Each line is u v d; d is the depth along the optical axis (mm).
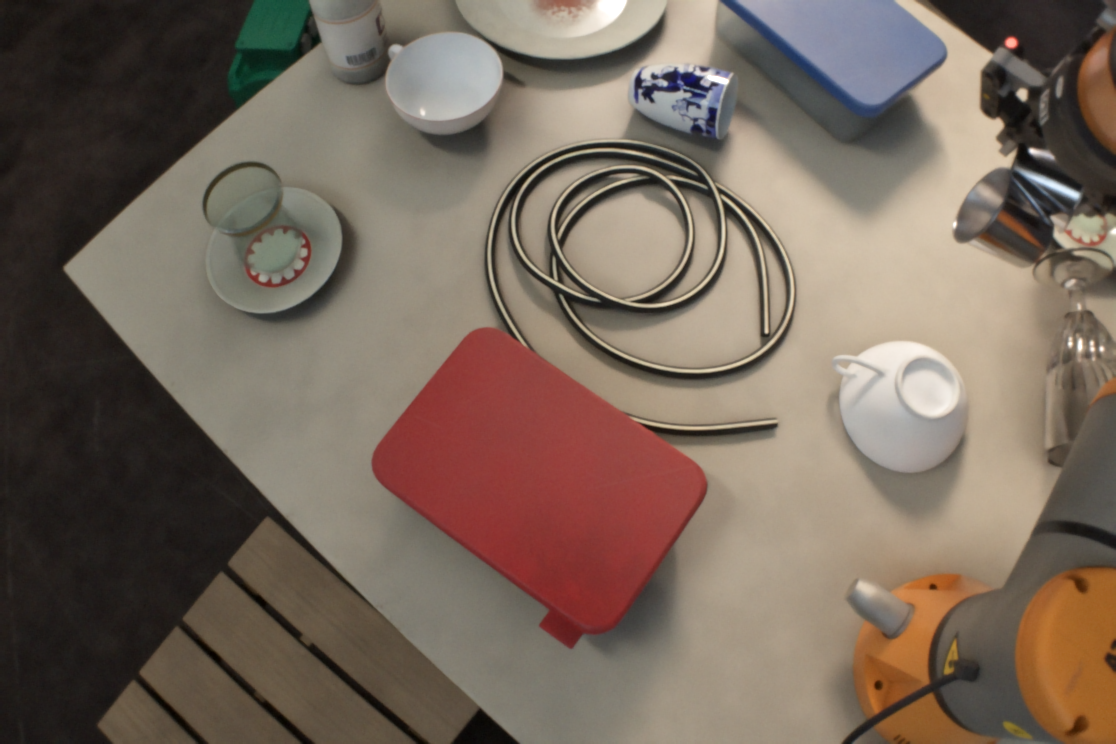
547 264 636
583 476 516
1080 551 384
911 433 559
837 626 550
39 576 1257
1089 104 303
